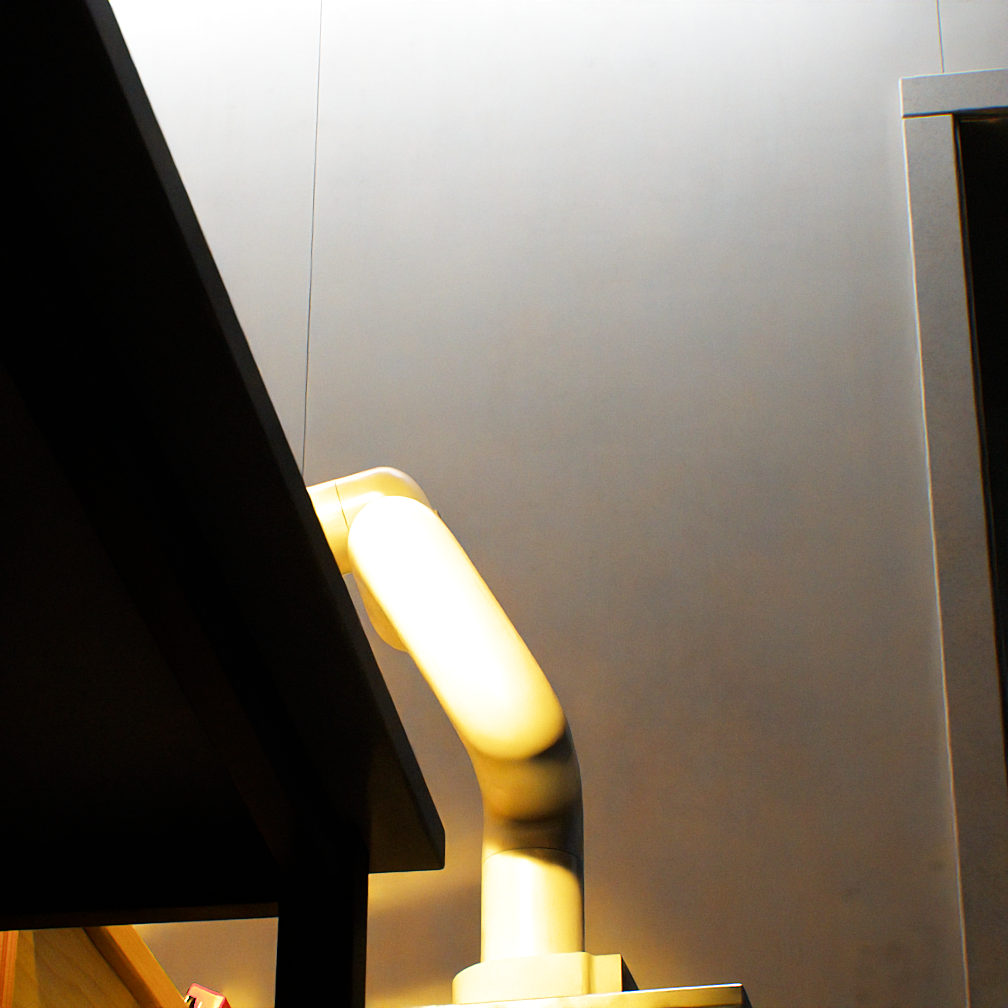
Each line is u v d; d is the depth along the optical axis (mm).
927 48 3155
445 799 2844
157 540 1144
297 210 3198
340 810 1477
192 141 3267
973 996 2649
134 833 1508
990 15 3161
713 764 2813
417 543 2233
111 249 1033
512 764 2160
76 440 1075
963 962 2670
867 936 2707
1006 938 2669
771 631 2867
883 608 2858
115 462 1089
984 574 2841
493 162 3183
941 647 2814
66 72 943
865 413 2962
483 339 3080
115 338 1085
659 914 2752
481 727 2163
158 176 997
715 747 2821
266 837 1409
